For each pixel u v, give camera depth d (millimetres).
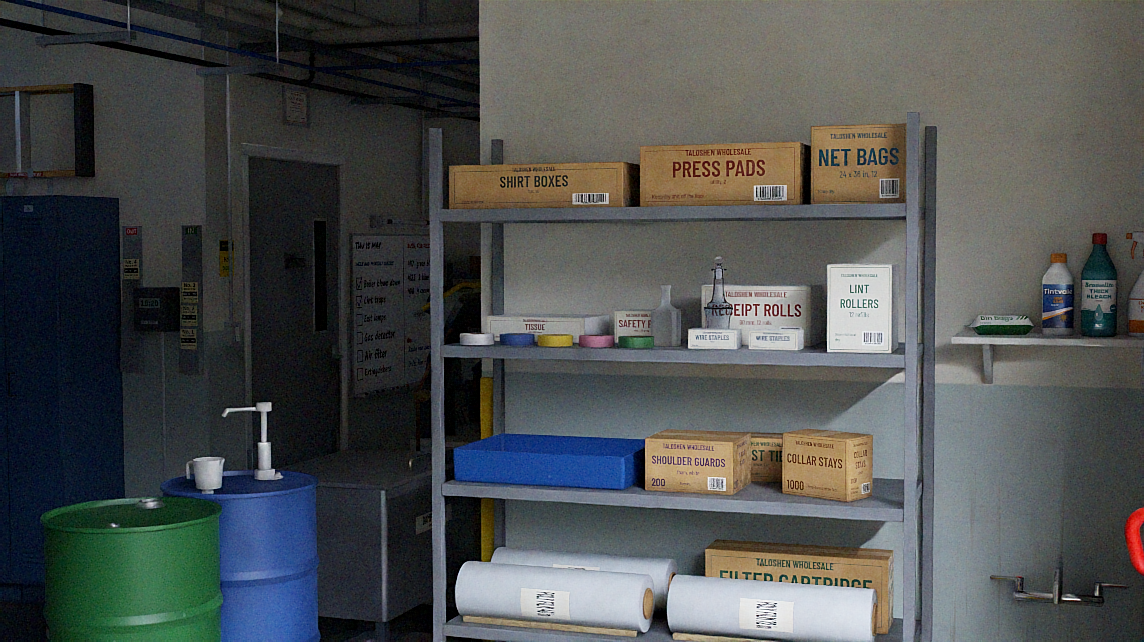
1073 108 3826
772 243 4112
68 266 6353
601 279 4288
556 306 4340
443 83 8092
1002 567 3944
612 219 3779
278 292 7142
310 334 7444
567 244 4318
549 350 3848
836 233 4051
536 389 4374
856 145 3631
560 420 4353
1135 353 3804
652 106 4211
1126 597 3841
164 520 3856
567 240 4318
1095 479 3853
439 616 3992
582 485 3884
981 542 3959
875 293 3604
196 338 6539
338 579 4831
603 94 4259
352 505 4800
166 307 6505
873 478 4031
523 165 3888
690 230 4191
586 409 4324
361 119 7926
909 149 3510
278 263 7138
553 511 4375
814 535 4112
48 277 6305
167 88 6567
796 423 4114
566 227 4317
